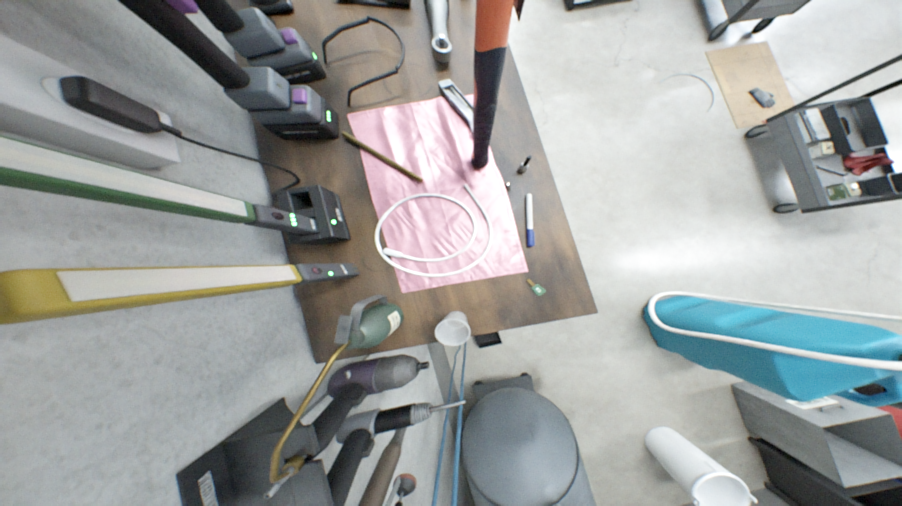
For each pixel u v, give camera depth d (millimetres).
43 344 139
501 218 340
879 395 622
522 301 334
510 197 343
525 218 341
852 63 1340
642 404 1205
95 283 99
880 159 1053
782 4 1140
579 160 1279
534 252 339
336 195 327
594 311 335
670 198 1274
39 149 104
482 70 170
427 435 654
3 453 119
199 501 180
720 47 1333
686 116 1304
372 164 341
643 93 1308
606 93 1305
